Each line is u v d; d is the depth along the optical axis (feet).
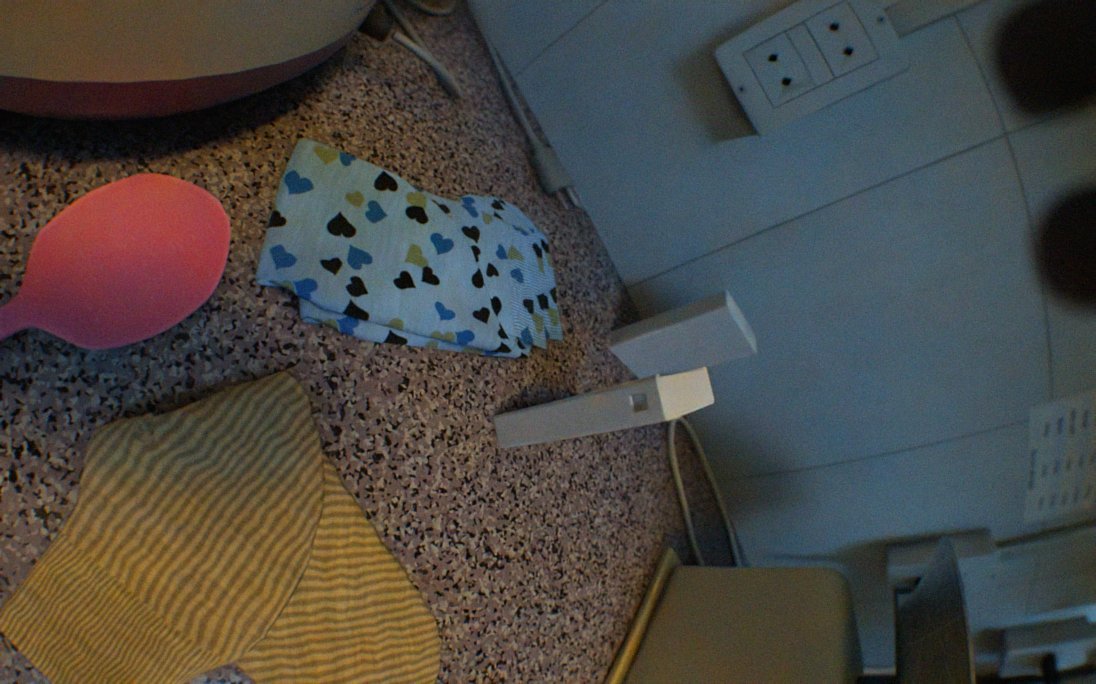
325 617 0.424
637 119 1.074
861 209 0.863
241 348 0.463
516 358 0.857
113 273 0.338
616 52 1.013
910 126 0.716
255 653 0.342
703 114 0.977
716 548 1.304
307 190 0.564
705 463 1.361
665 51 0.948
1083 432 0.651
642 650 0.802
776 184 0.957
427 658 0.501
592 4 0.975
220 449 0.368
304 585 0.421
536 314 0.908
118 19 0.190
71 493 0.255
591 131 1.159
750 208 1.020
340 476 0.521
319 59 0.491
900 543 1.109
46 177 0.276
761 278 1.081
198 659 0.270
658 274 1.246
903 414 0.982
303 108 0.611
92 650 0.196
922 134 0.707
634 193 1.177
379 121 0.742
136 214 0.364
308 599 0.418
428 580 0.565
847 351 1.020
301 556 0.423
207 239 0.435
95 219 0.321
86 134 0.319
